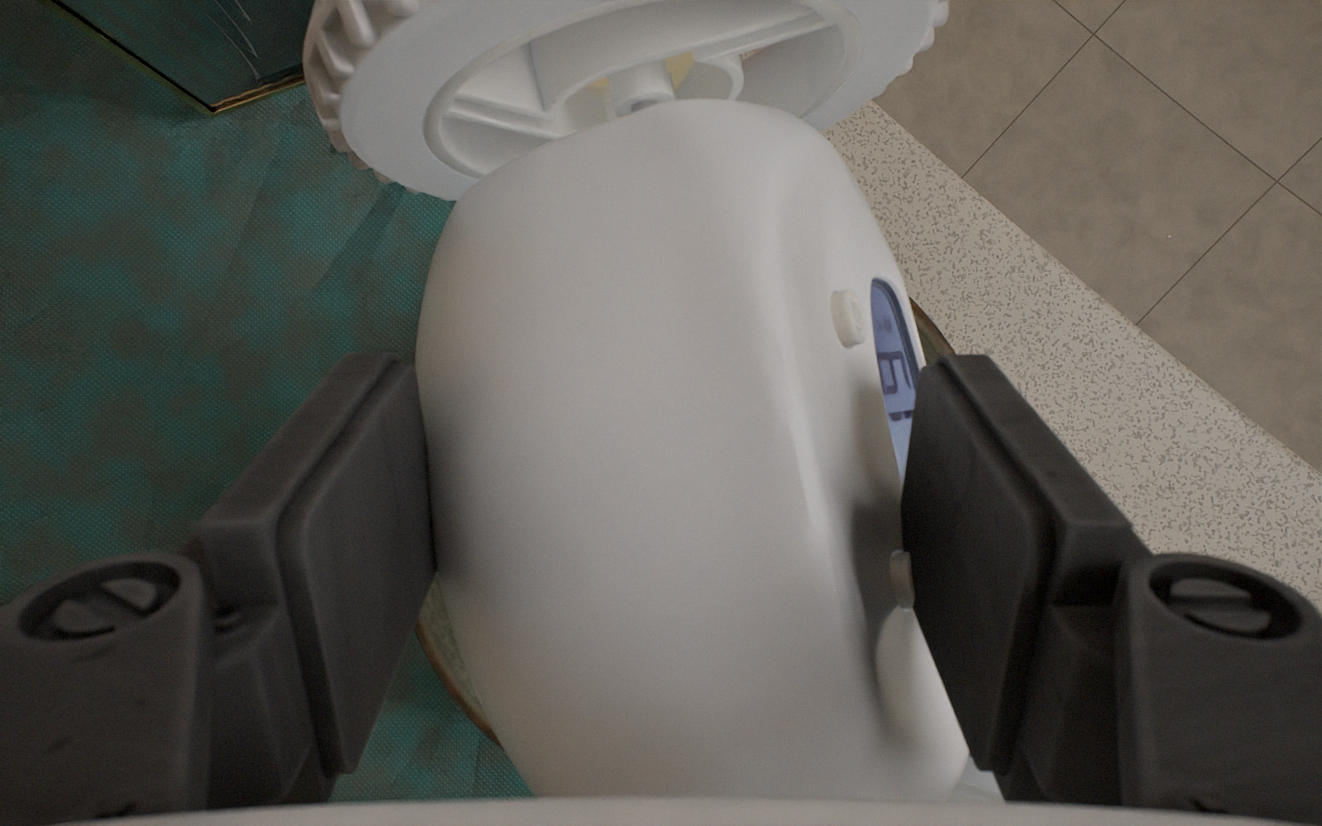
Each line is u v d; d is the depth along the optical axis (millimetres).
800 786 99
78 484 360
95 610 71
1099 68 1253
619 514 95
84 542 360
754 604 92
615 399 96
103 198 362
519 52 126
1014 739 87
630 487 95
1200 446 346
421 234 357
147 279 361
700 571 93
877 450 118
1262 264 1240
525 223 108
